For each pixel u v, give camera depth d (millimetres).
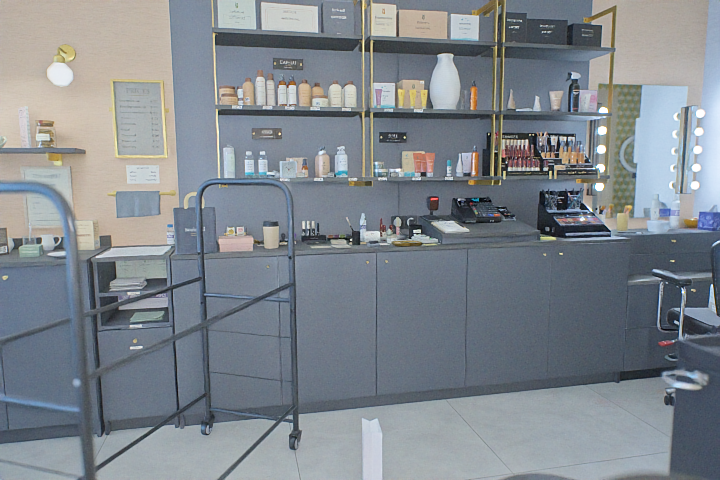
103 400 2579
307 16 2812
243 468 2314
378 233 3000
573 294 3056
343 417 2796
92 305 2530
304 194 3106
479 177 3031
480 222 3122
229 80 2937
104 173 2877
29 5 2703
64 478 2247
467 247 2874
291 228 2343
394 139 3161
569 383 3179
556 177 3136
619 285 3116
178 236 2585
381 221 3096
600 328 3125
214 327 2635
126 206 2837
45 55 2746
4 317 2423
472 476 2239
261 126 3005
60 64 2621
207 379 2589
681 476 886
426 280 2848
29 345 2461
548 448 2464
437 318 2890
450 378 2953
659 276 2884
